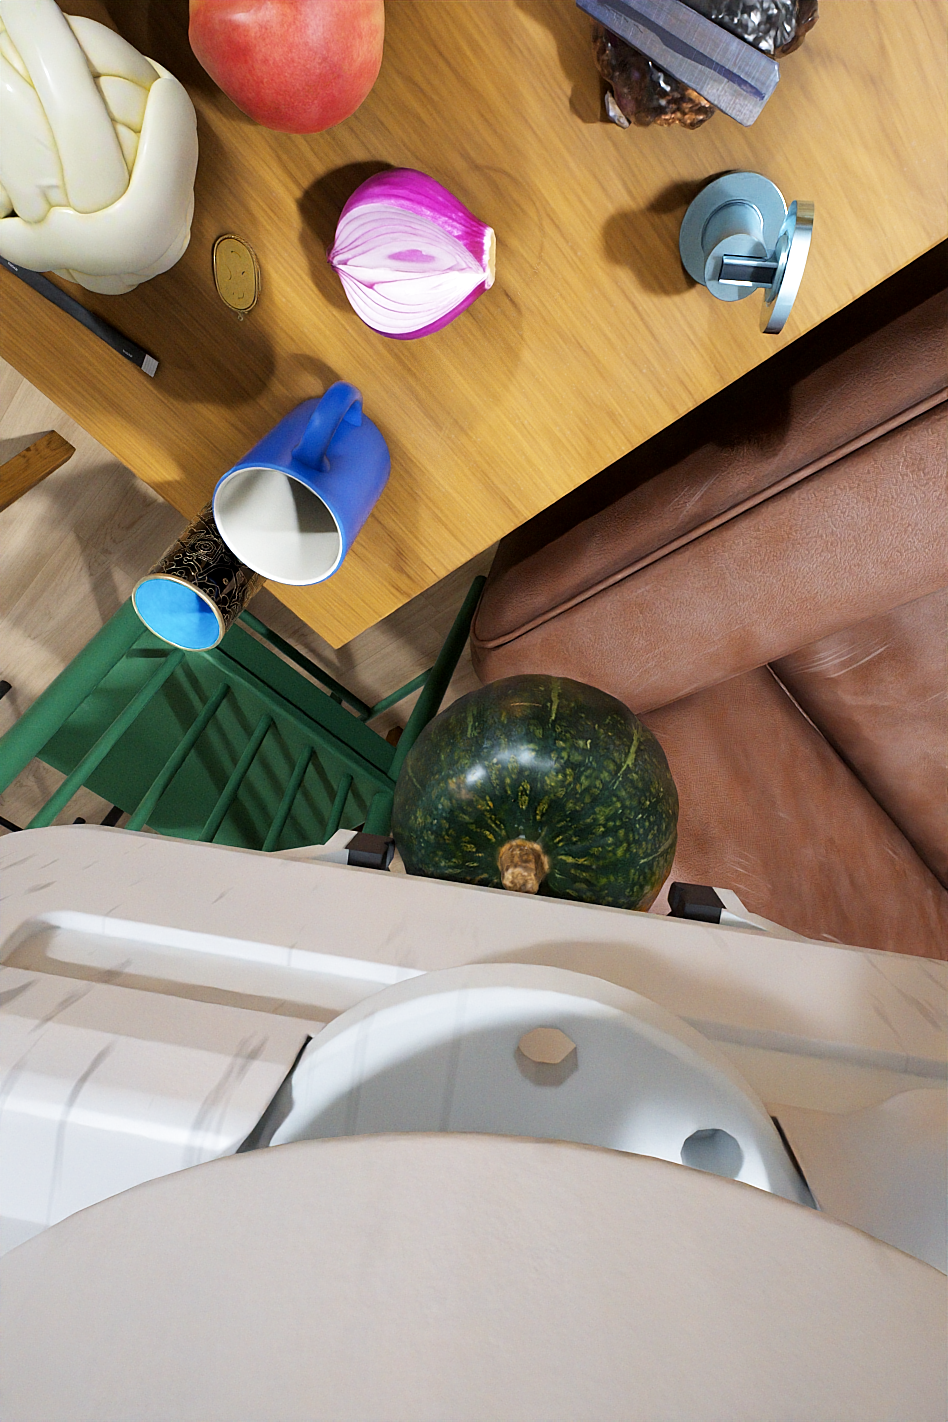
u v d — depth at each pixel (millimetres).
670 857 173
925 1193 64
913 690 616
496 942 113
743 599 436
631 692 510
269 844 762
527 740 160
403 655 1385
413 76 330
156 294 428
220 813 737
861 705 643
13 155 311
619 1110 73
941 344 355
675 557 442
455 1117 75
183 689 864
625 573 463
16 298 450
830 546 400
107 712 935
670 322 377
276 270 403
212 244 402
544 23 308
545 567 513
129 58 318
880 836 730
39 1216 71
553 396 417
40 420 1195
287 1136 77
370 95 339
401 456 466
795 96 306
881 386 371
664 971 111
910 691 617
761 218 332
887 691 624
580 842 161
